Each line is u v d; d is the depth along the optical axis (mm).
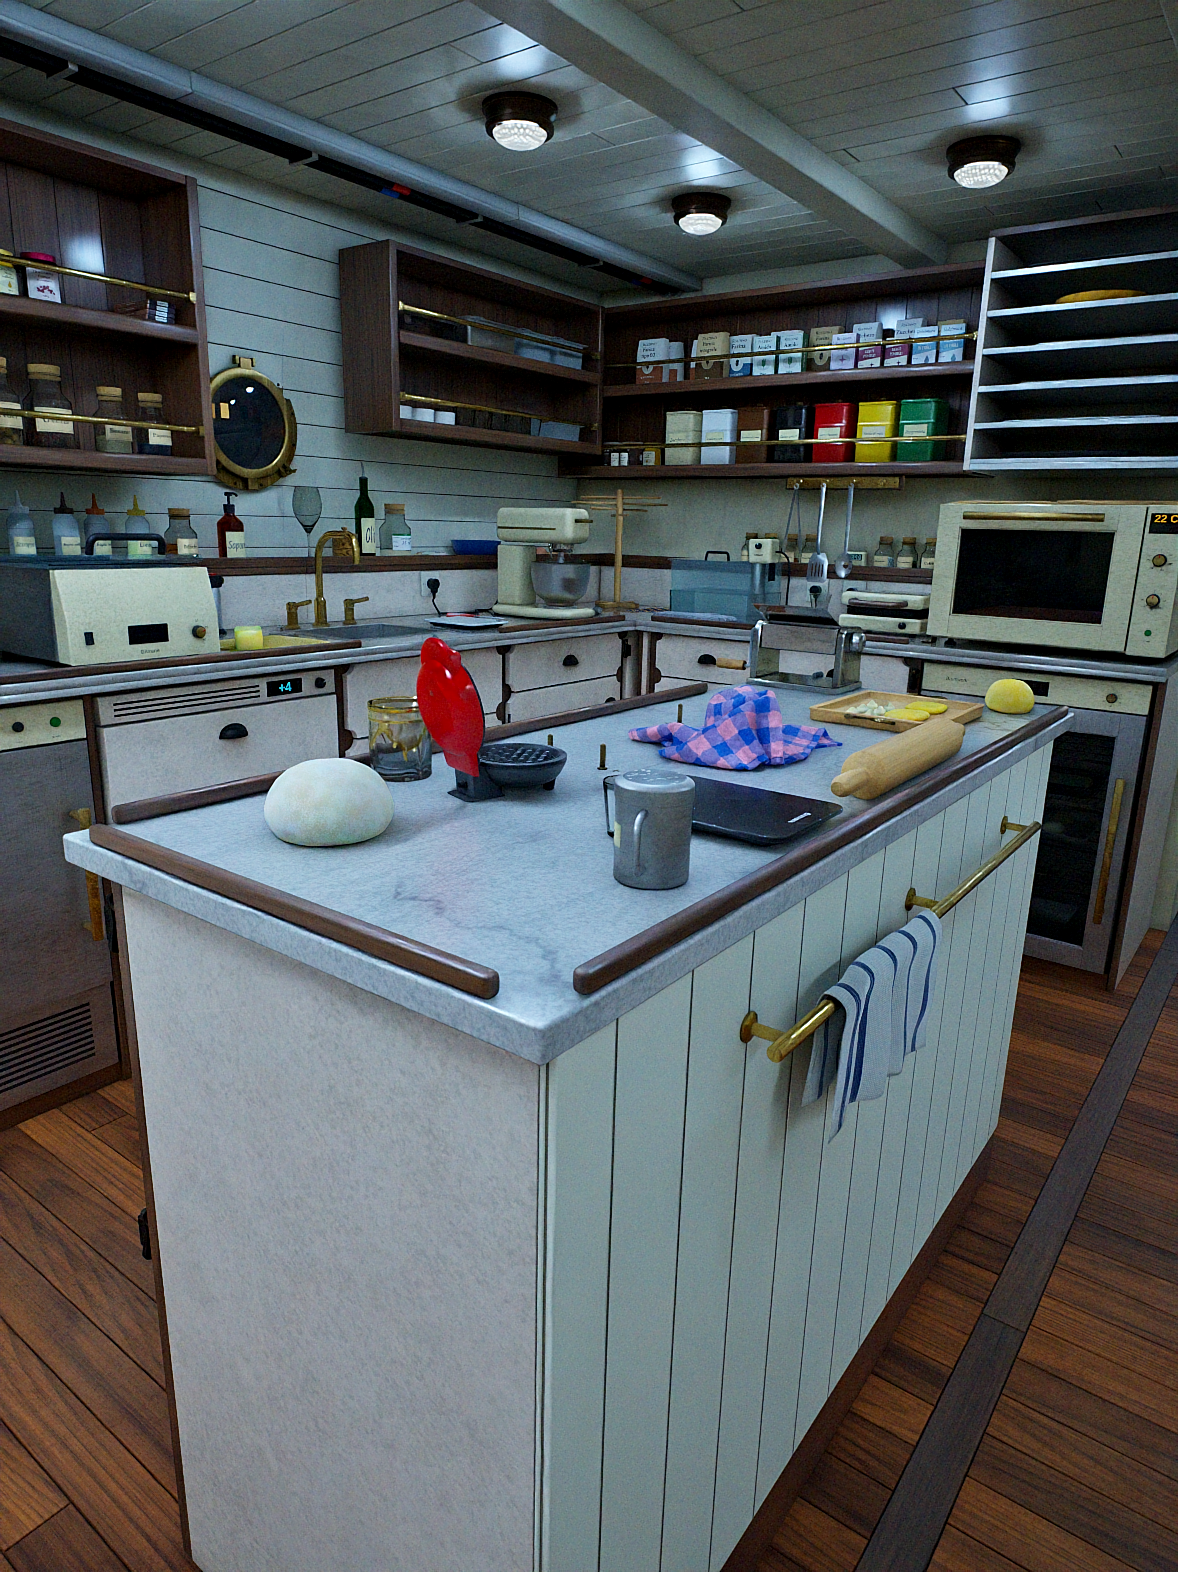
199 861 873
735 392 3721
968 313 3233
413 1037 754
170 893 892
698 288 3746
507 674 3022
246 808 1105
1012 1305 1648
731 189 2769
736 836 1026
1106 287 2853
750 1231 1001
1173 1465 1369
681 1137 839
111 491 2717
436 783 1231
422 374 3386
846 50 1949
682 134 2390
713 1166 901
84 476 2651
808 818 1059
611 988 702
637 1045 751
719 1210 929
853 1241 1299
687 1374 936
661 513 4076
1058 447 3164
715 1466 1037
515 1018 655
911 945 1086
